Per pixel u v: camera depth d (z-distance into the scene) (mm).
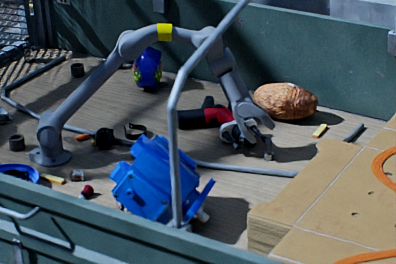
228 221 2432
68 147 2829
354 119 2923
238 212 2469
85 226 1987
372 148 2527
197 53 1780
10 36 5147
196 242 1812
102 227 1948
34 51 3522
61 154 2744
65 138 2882
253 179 2618
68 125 2925
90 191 2562
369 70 2856
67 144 2846
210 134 2869
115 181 2418
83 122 2975
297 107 2867
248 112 2643
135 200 2320
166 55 3263
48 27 3513
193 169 2438
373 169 2419
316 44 2918
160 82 3227
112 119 2987
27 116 3029
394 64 2802
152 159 2328
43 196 2000
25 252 2140
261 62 3059
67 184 2632
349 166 2445
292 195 2327
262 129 2886
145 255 1924
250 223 2260
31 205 2056
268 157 2702
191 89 3166
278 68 3033
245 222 2425
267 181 2606
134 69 3136
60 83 3251
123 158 2755
